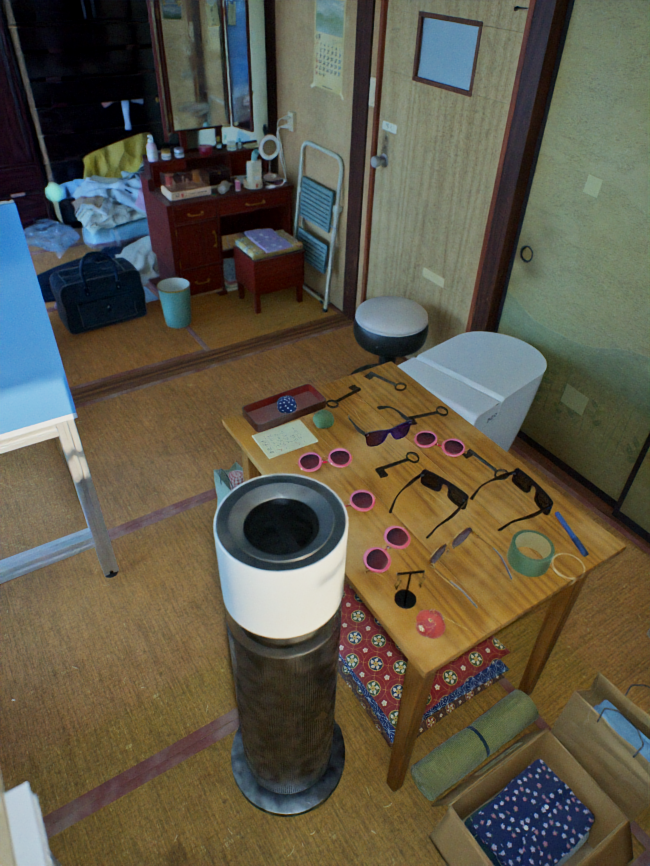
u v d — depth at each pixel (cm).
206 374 313.9
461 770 162.6
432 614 121.2
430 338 306.3
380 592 129.7
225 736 174.6
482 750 166.3
